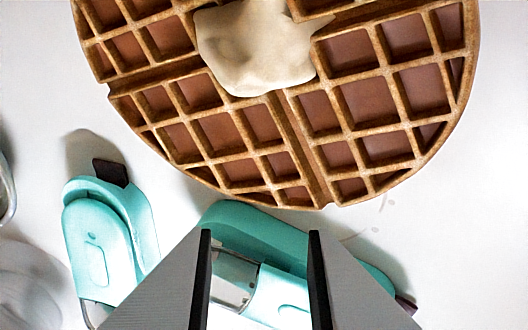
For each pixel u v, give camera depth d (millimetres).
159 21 271
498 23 233
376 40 235
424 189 291
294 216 332
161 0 264
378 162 273
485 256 302
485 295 318
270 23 238
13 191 371
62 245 428
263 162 294
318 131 275
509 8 229
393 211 306
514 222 285
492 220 288
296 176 293
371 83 253
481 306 323
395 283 335
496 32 236
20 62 336
